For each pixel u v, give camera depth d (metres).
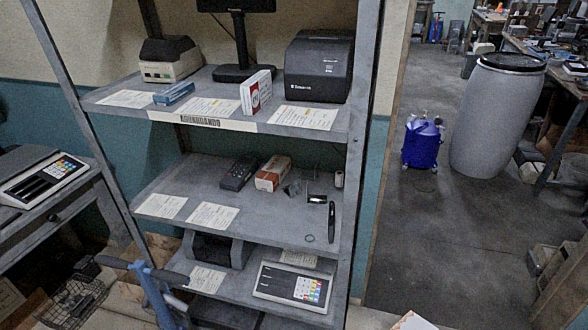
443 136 2.490
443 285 1.786
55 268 1.825
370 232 1.359
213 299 1.533
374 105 1.030
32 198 1.206
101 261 1.009
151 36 1.080
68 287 1.814
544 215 2.245
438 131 2.525
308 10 0.921
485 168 2.521
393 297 1.729
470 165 2.563
